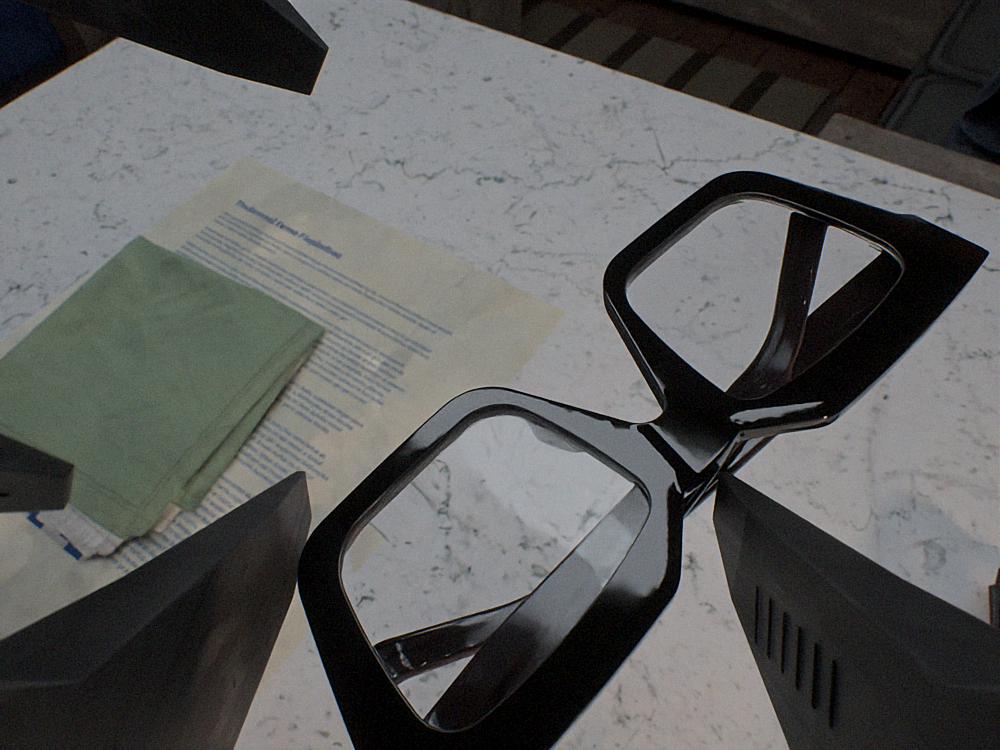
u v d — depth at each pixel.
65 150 0.562
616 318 0.132
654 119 0.547
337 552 0.118
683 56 1.938
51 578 0.362
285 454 0.396
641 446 0.117
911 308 0.126
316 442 0.399
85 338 0.433
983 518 0.355
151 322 0.439
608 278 0.137
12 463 0.068
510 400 0.126
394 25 0.641
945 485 0.366
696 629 0.332
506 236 0.484
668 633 0.332
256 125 0.568
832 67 1.887
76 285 0.478
